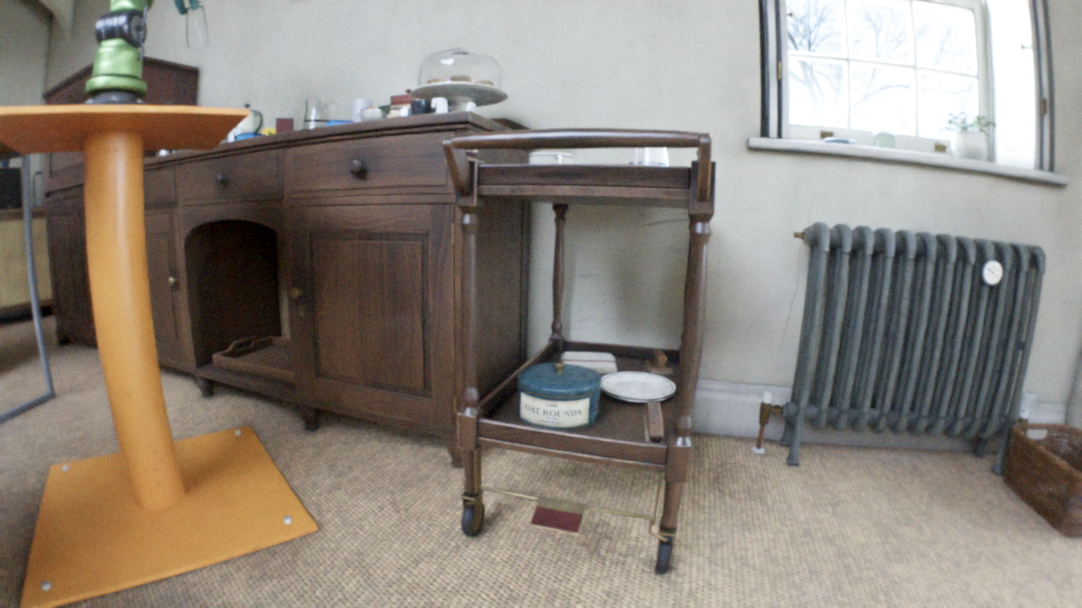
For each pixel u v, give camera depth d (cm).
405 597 75.4
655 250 142.8
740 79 126.4
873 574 75.2
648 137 64.2
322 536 89.7
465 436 89.6
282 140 118.0
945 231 114.3
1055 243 101.7
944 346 109.7
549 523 80.0
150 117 67.3
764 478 116.1
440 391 117.1
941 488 100.7
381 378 122.5
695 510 103.8
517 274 145.0
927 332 111.3
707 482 115.9
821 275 113.4
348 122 121.2
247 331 172.2
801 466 120.8
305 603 70.5
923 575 71.7
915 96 133.3
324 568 80.2
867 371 117.2
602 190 75.0
